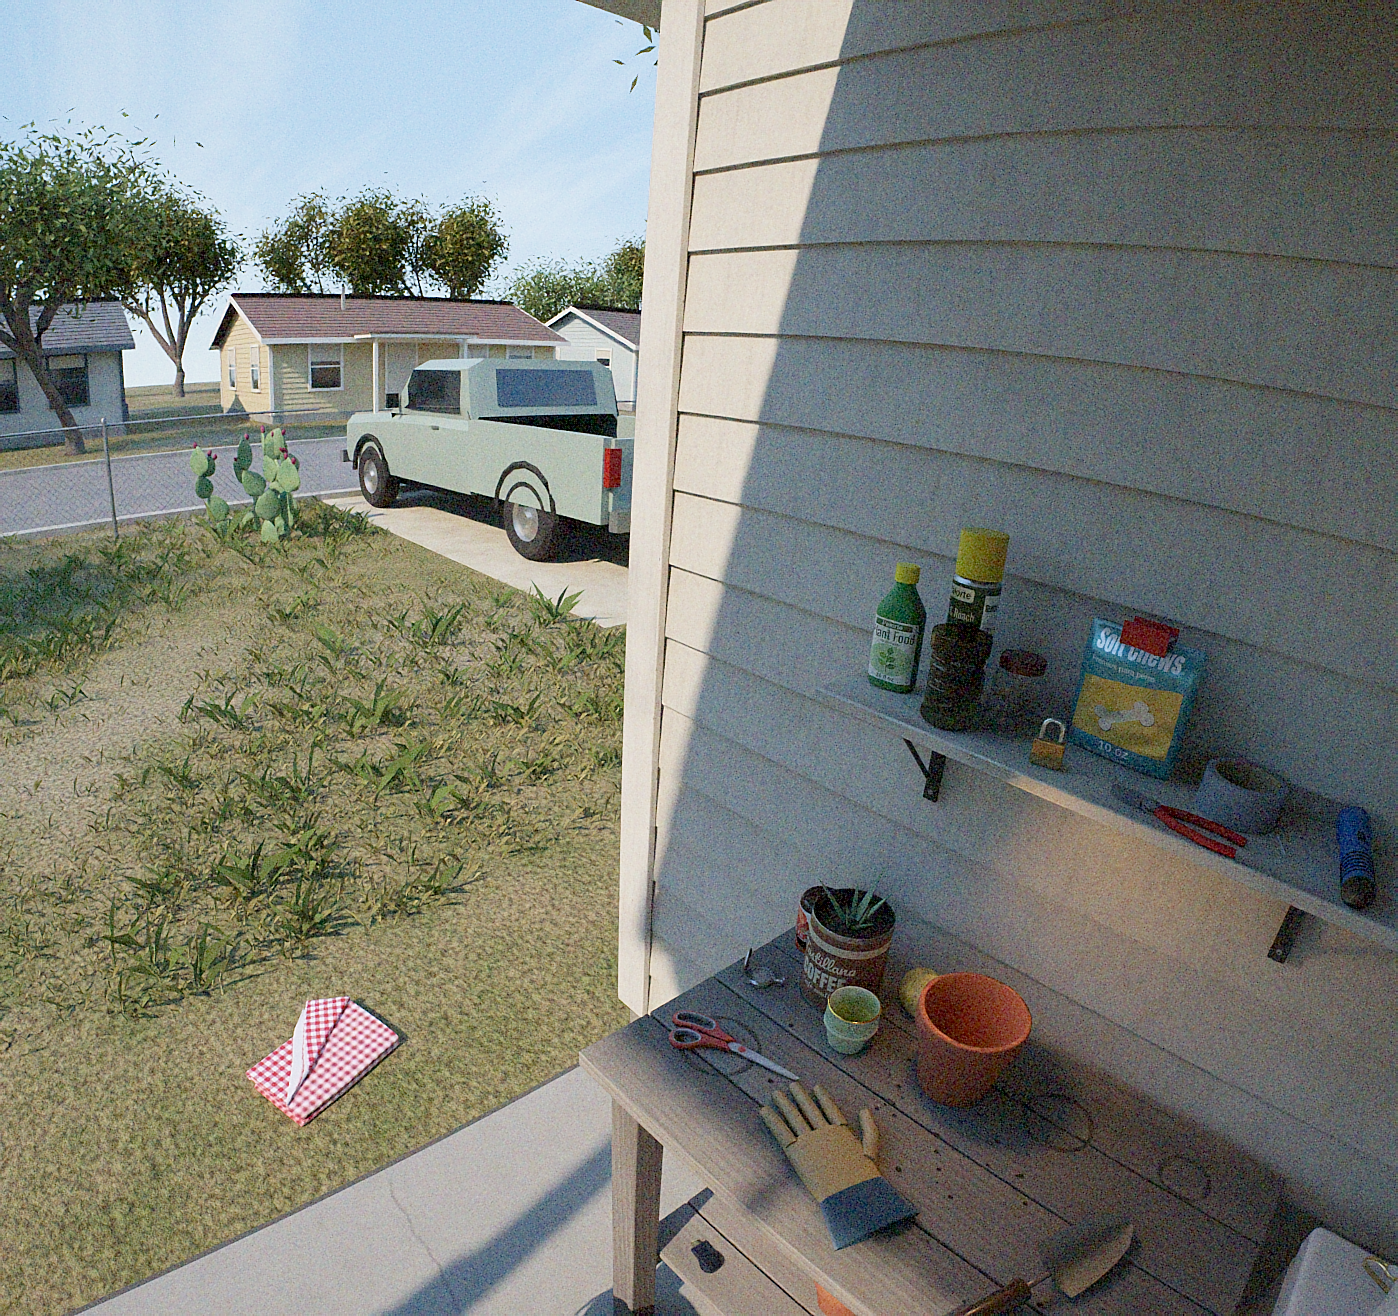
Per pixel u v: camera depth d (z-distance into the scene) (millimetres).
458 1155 1715
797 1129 967
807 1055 1116
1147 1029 1038
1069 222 900
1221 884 939
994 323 1013
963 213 1001
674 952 1891
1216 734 910
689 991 1232
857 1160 916
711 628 1555
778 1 1118
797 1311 1192
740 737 1554
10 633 4643
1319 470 763
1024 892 1169
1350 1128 826
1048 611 1058
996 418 1047
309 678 4369
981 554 997
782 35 1127
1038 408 1001
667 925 1877
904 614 1084
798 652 1407
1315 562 790
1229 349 803
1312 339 734
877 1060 1110
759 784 1550
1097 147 851
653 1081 1054
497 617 5572
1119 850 1042
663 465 1523
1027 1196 888
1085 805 858
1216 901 945
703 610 1564
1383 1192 798
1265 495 812
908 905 1332
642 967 1960
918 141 1021
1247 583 851
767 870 1581
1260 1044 917
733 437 1416
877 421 1186
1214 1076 975
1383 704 759
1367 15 590
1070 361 957
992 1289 764
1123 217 850
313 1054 1888
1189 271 817
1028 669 976
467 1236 1517
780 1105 1006
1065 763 942
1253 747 877
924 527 1169
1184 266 820
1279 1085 898
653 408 1511
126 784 3050
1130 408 912
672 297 1411
